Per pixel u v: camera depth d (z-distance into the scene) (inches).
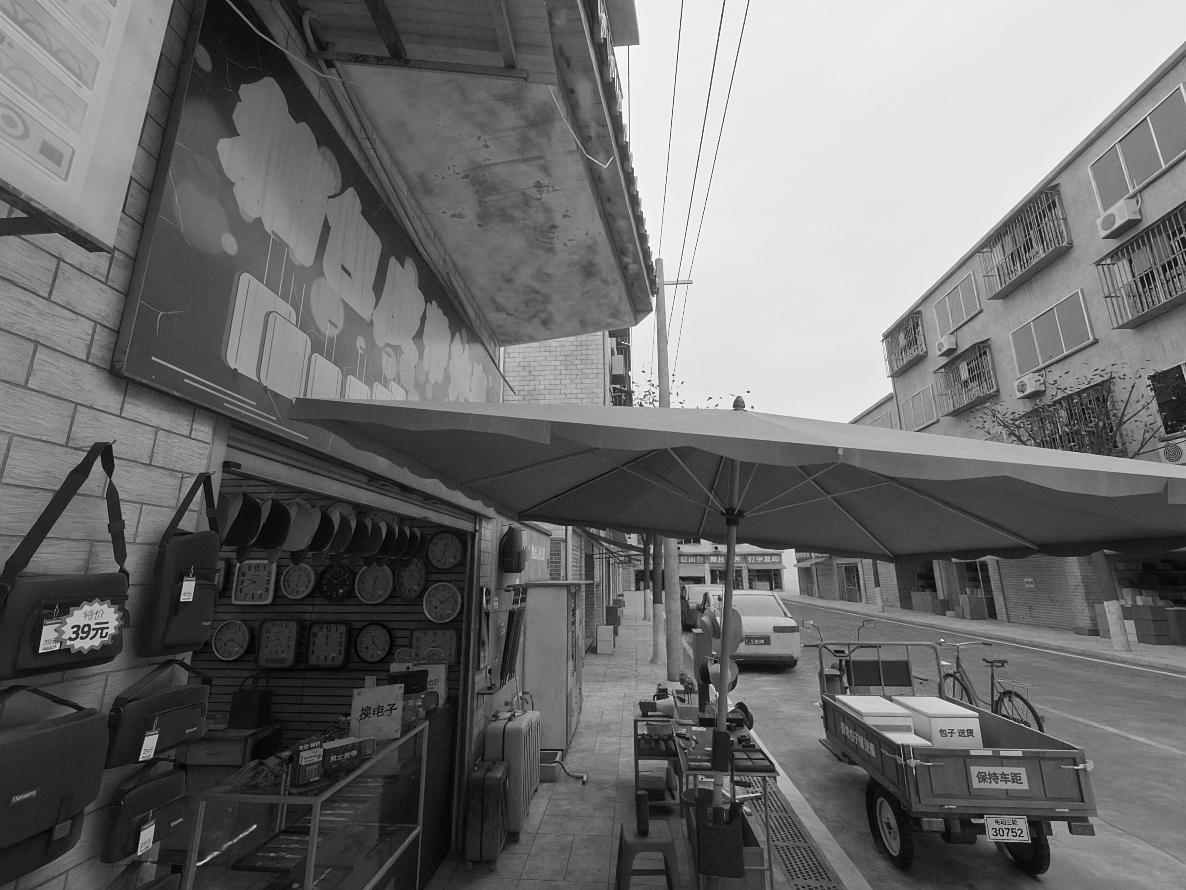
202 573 53.44
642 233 160.64
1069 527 89.40
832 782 188.01
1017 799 117.74
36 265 42.14
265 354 66.15
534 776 175.56
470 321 153.36
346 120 89.81
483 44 76.00
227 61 60.97
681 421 84.86
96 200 31.46
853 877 129.37
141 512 50.63
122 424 48.95
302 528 86.89
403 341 106.74
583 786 185.42
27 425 41.24
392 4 73.50
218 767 140.70
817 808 167.34
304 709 155.10
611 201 137.63
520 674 213.70
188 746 141.43
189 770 141.13
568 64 100.48
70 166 30.03
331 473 85.09
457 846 142.63
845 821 158.52
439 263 132.69
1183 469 60.27
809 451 52.52
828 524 148.89
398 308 104.78
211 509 55.85
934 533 123.44
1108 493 49.23
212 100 58.60
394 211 107.59
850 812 164.45
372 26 77.50
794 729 251.74
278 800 85.58
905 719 151.37
